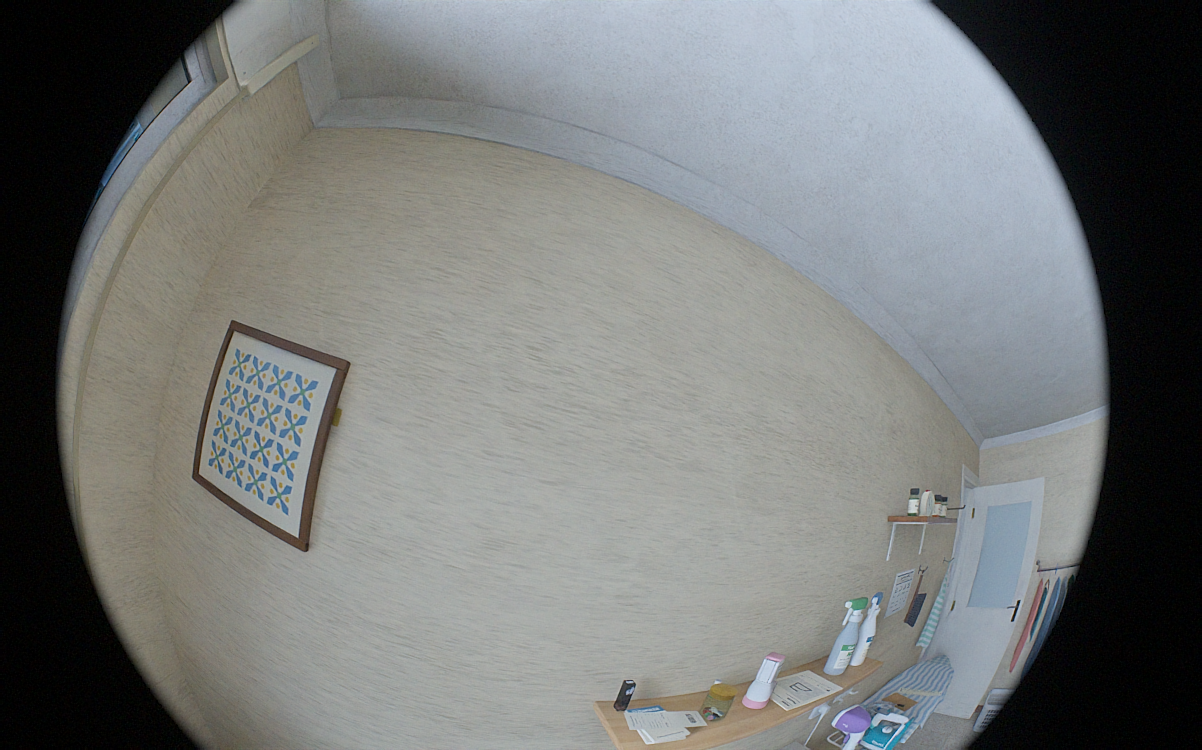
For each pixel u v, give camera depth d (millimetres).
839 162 483
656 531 564
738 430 646
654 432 598
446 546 473
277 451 411
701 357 654
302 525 395
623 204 686
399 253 539
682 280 681
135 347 202
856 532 709
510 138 640
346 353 485
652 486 578
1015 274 321
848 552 689
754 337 706
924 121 237
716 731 352
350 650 375
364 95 508
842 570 674
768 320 730
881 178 452
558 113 602
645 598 534
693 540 578
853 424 766
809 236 747
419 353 520
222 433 373
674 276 677
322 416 441
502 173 627
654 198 715
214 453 359
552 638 480
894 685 595
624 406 592
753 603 585
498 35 388
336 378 458
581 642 490
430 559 462
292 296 467
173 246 247
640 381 609
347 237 516
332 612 386
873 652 681
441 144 606
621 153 673
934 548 897
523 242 605
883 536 751
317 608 378
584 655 485
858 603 548
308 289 479
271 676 282
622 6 302
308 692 307
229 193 358
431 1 270
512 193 622
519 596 485
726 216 749
